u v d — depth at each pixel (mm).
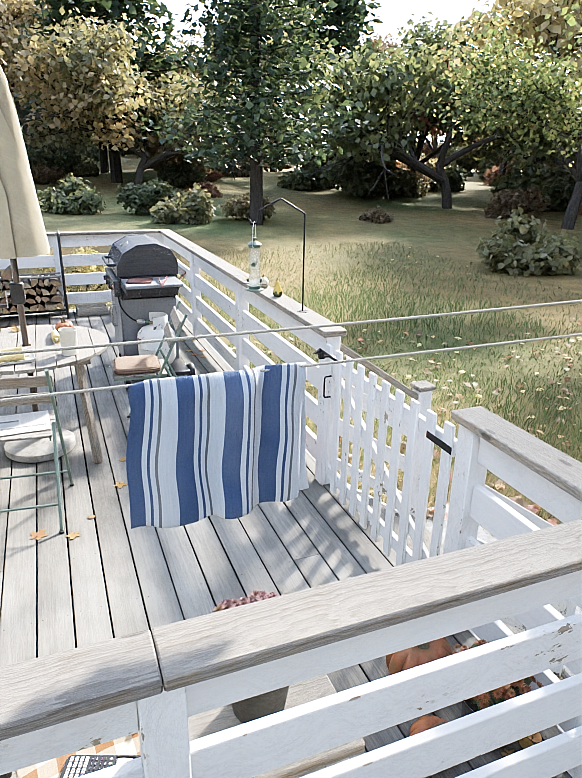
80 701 1035
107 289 10825
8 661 2339
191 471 1176
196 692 1191
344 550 3036
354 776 1472
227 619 1224
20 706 1024
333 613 1245
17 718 1002
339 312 9507
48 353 3630
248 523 3247
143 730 1135
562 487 1793
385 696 1413
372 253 15512
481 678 1531
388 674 2310
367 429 2950
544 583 1494
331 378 3314
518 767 1746
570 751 1828
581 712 1773
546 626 1596
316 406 3639
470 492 2297
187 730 1178
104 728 1138
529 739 2059
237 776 1317
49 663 1111
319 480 3654
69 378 5305
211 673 1117
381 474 2878
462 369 7314
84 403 3714
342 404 6155
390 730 2083
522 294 11317
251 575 2844
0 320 7109
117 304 5213
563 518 1878
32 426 3255
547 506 1936
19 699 1037
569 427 5651
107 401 4824
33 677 1081
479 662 1505
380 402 2795
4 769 1085
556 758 1811
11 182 3323
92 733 1132
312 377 3643
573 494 1757
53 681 1073
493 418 2204
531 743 2040
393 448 2733
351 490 3206
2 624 2522
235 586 2768
